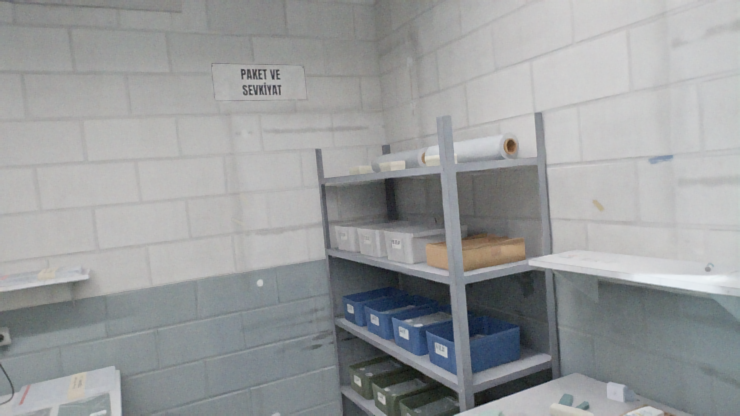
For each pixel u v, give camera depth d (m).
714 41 1.326
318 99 2.760
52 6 2.203
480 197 2.242
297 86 2.701
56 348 2.233
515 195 2.045
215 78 2.511
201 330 2.504
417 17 2.522
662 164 1.487
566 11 1.728
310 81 2.737
